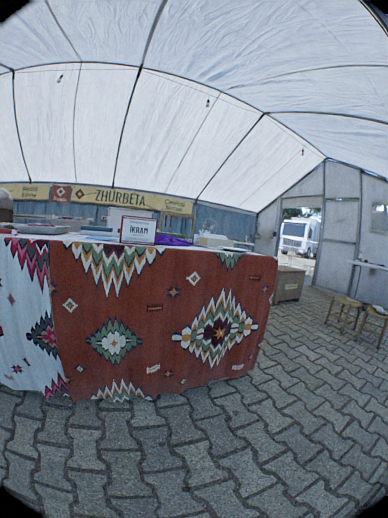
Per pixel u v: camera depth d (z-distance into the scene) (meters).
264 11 0.349
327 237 3.471
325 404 0.672
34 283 0.483
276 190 4.511
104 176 3.437
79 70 1.306
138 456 0.399
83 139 2.443
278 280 2.357
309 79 0.982
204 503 0.212
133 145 2.856
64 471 0.199
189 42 0.919
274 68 1.006
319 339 1.452
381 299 2.278
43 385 0.476
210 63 1.263
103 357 0.598
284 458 0.393
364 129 1.261
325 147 2.745
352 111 1.119
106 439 0.439
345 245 3.076
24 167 2.493
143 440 0.486
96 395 0.617
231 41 0.784
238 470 0.367
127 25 0.632
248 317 0.881
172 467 0.376
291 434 0.523
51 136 2.122
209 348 0.806
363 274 2.688
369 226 2.587
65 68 1.178
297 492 0.195
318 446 0.407
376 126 1.053
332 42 0.379
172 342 0.733
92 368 0.604
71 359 0.558
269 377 0.979
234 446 0.495
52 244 0.503
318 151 3.175
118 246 0.604
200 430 0.587
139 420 0.592
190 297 0.720
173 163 3.364
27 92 1.195
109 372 0.610
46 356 0.507
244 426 0.612
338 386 0.795
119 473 0.293
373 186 2.433
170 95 2.073
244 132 2.845
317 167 3.559
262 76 1.238
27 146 2.104
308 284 3.973
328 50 0.478
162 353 0.717
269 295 0.912
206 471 0.367
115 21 0.532
